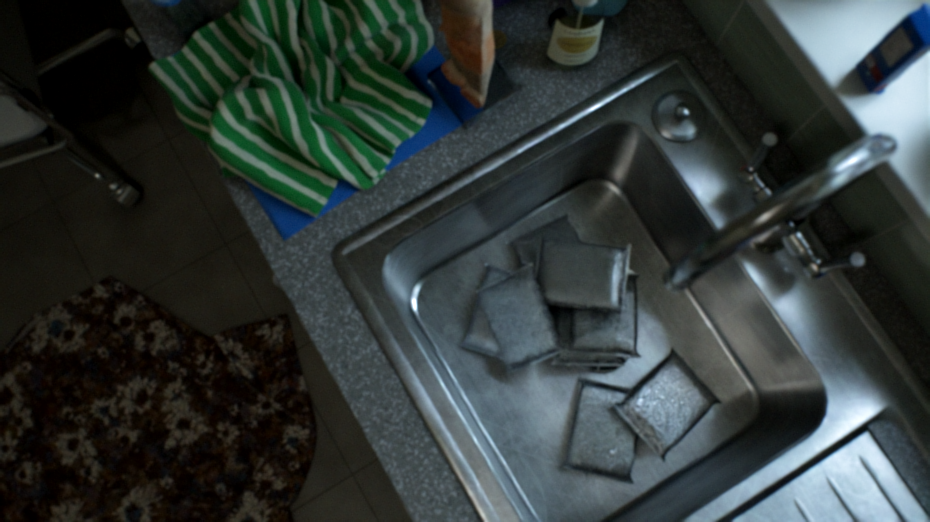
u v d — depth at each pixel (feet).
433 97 3.281
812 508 2.928
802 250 2.919
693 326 3.628
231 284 6.151
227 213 6.279
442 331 3.626
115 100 6.498
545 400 3.555
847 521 2.918
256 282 6.154
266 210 3.173
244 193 3.192
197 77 3.286
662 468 3.488
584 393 3.501
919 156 2.626
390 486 5.810
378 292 3.092
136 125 6.448
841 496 2.929
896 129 2.647
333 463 5.847
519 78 3.302
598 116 3.255
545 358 3.411
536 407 3.548
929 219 2.588
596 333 3.450
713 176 3.196
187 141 6.416
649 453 3.502
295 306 3.088
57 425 5.895
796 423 3.152
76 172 6.359
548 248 3.503
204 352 6.022
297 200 3.129
